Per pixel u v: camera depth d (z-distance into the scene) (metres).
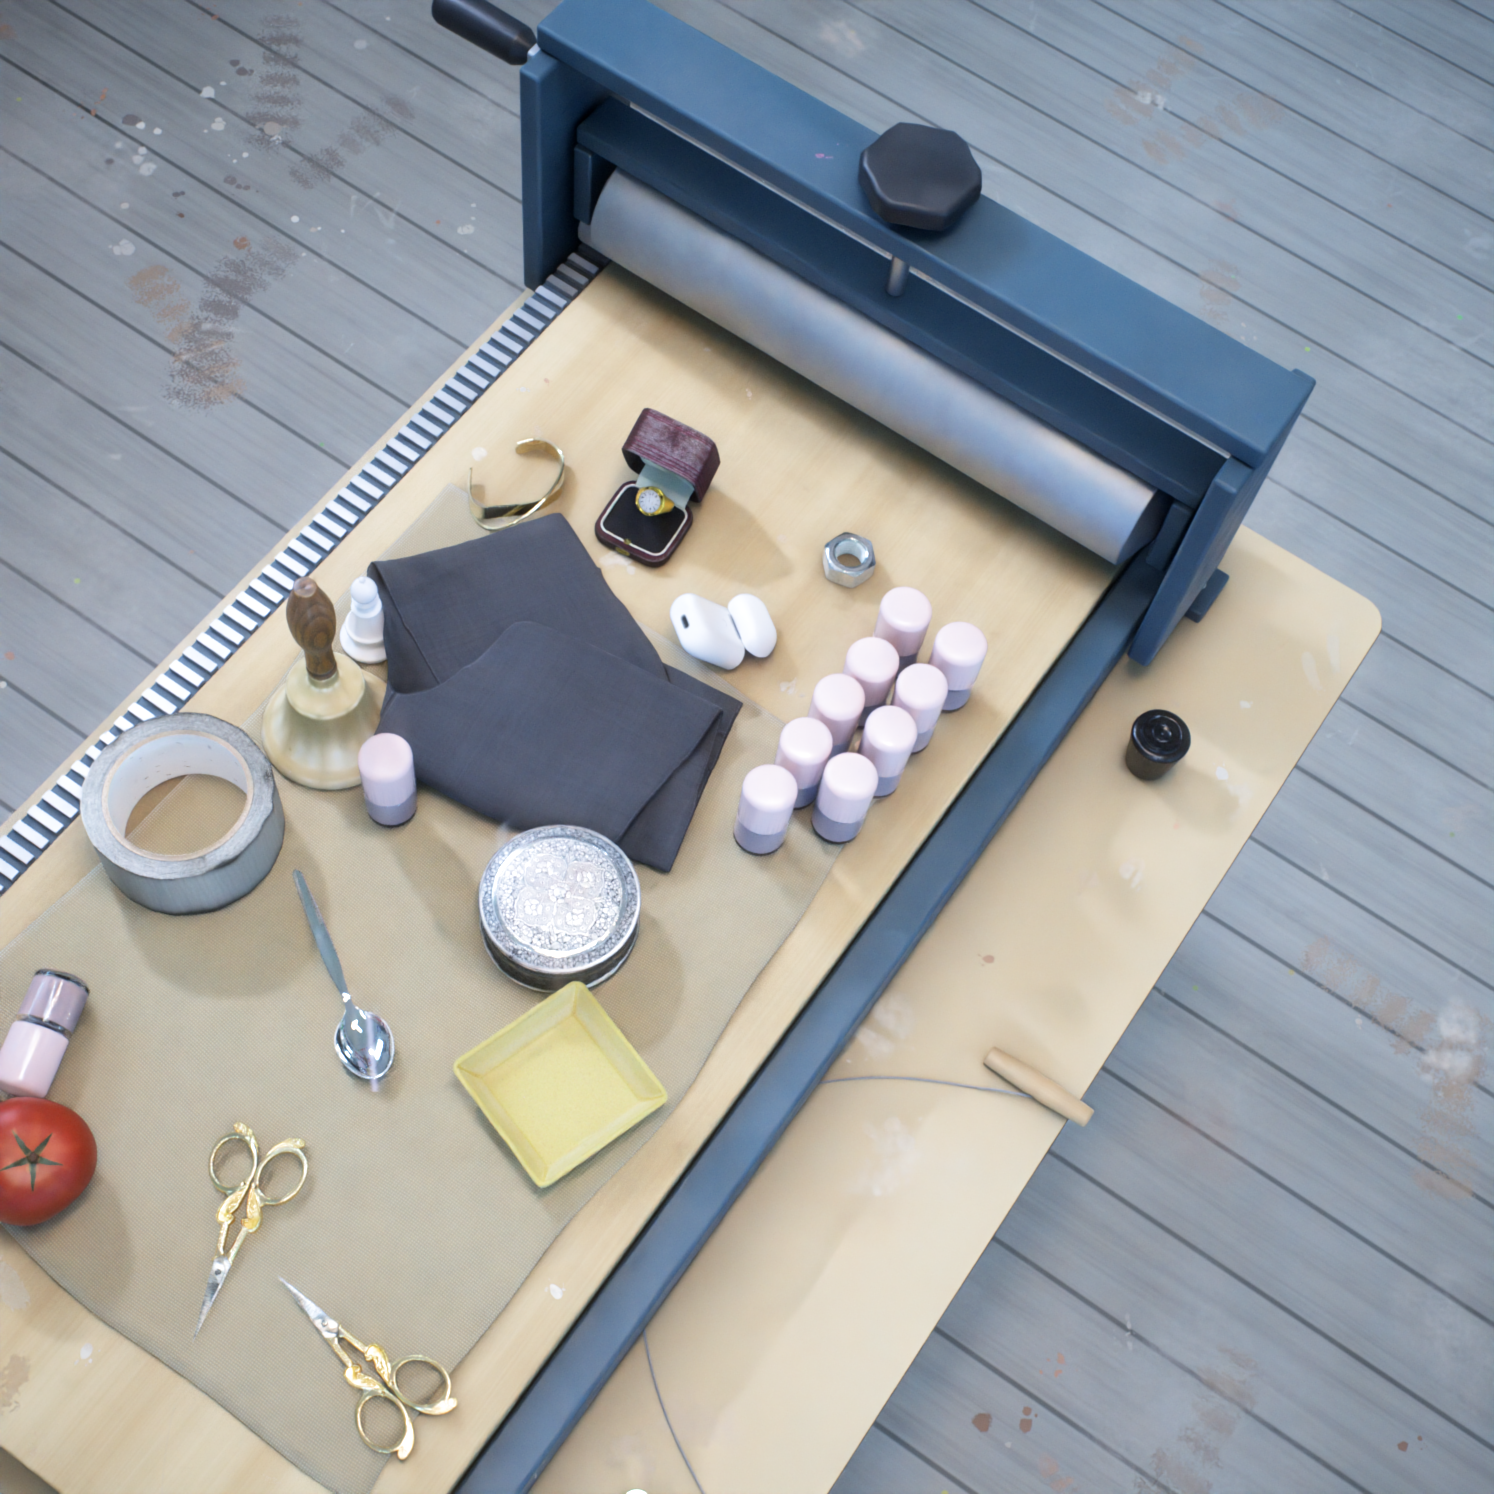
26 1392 1.061
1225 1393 1.869
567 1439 1.132
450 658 1.255
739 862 1.223
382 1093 1.143
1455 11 2.666
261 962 1.171
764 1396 1.151
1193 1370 1.877
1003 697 1.290
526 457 1.336
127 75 2.426
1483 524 2.316
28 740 2.046
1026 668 1.301
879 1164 1.215
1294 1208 1.951
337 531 1.307
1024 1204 1.930
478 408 1.350
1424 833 2.138
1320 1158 1.975
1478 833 2.144
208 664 1.258
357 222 2.361
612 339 1.383
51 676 2.078
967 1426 1.837
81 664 2.087
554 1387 1.095
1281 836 2.122
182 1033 1.148
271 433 2.227
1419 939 2.085
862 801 1.181
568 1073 1.153
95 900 1.175
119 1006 1.152
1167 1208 1.940
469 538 1.304
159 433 2.215
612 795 1.203
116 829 1.144
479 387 1.367
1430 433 2.365
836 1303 1.177
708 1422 1.142
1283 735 1.365
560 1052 1.158
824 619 1.303
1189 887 1.311
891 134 1.195
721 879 1.218
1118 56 2.579
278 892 1.190
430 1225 1.114
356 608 1.227
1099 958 1.284
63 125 2.385
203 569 2.147
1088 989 1.274
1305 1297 1.915
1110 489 1.267
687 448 1.272
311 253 2.337
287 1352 1.078
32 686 2.072
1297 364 2.392
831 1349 1.165
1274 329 2.411
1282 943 2.070
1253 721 1.368
